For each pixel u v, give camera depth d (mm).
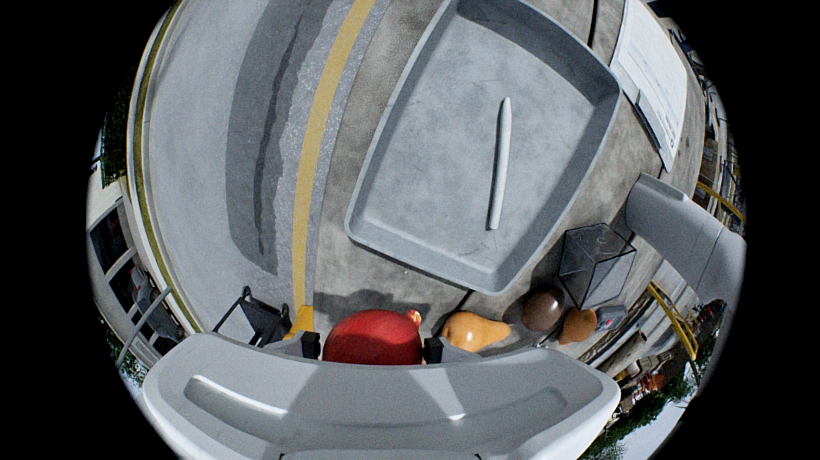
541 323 231
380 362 102
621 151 168
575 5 85
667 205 116
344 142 206
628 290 268
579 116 160
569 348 358
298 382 55
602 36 98
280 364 62
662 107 106
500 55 146
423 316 315
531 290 276
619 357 1672
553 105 161
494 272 253
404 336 122
